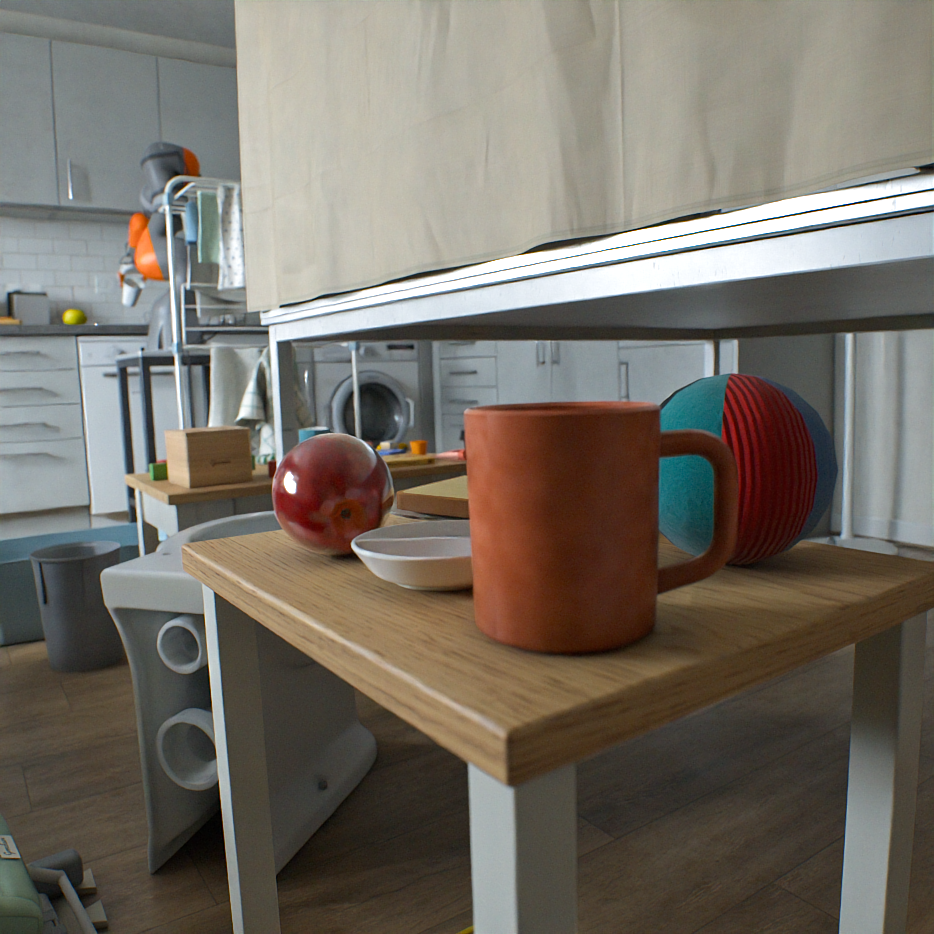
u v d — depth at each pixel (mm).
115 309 3848
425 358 4202
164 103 3593
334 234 1125
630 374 3006
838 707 1471
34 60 3278
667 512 412
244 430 1785
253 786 547
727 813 1135
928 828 1066
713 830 1094
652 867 1017
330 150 1112
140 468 3422
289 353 1424
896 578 396
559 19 718
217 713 543
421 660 306
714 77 603
